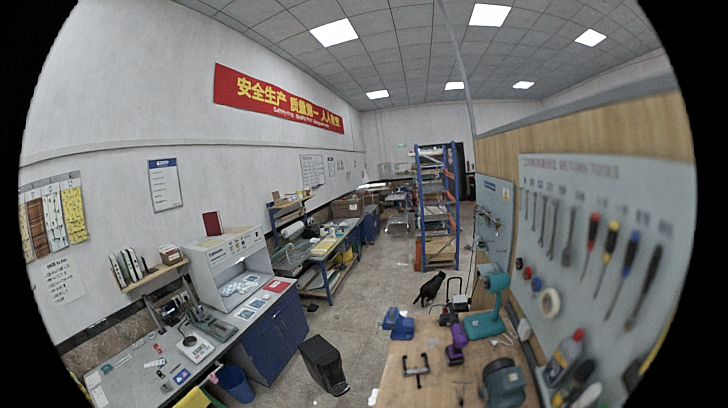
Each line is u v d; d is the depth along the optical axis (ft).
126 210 2.999
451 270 9.977
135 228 3.218
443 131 24.237
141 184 3.500
